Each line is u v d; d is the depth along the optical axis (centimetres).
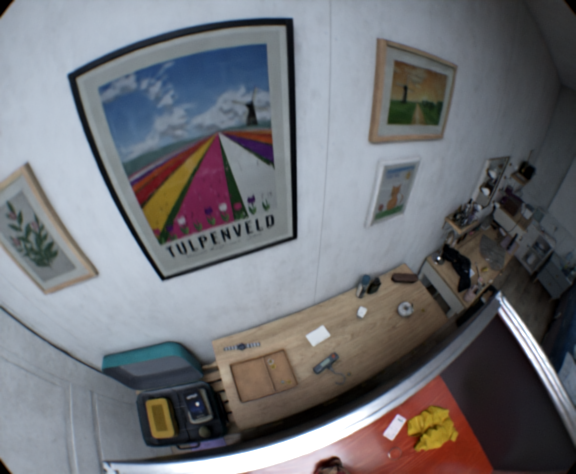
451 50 44.5
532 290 180.2
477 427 54.0
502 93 65.5
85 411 57.0
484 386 54.8
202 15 25.6
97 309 60.3
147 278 62.2
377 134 57.9
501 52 47.0
